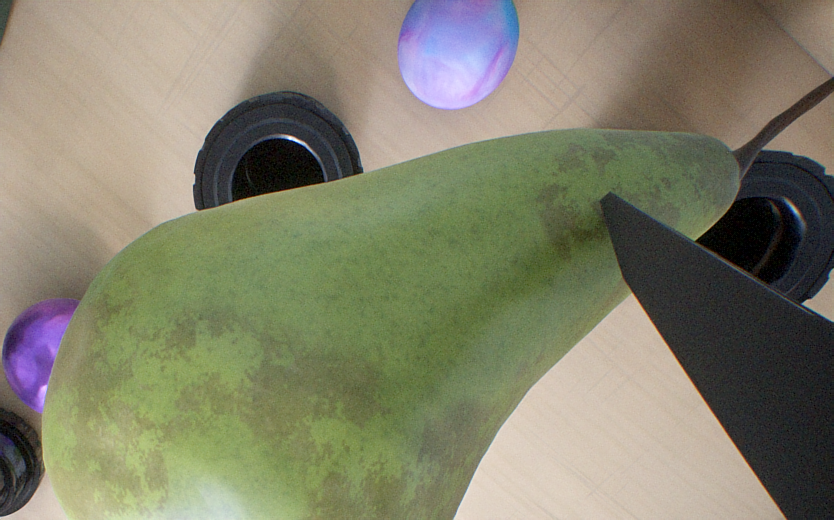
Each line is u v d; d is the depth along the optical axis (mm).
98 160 329
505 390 111
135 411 99
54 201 335
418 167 113
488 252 106
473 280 104
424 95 293
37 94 323
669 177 116
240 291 97
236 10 310
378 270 100
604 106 315
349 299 98
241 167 285
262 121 232
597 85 313
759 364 79
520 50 310
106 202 334
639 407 351
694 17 305
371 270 100
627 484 362
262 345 96
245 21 311
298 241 100
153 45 316
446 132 320
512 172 111
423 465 104
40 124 326
